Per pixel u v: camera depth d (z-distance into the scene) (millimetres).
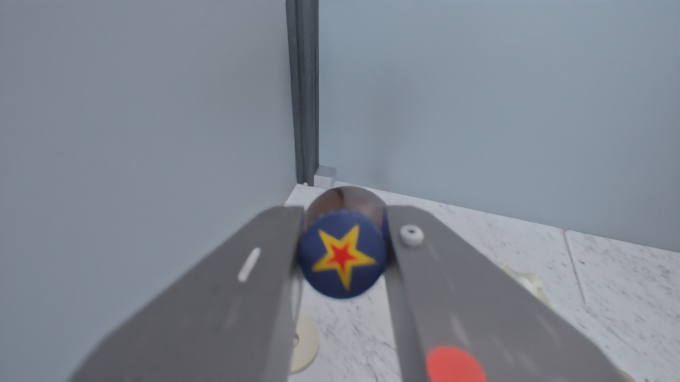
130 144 253
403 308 75
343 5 480
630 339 468
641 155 503
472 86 505
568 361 56
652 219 568
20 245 191
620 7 396
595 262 572
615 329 478
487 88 501
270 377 60
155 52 257
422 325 63
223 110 368
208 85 332
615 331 476
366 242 88
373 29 490
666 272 562
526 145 543
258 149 478
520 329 62
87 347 254
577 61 445
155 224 299
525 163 565
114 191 248
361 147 639
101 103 222
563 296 517
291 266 84
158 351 58
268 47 441
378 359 432
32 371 215
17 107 175
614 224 595
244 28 374
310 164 653
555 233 622
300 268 89
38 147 189
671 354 454
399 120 578
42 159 193
